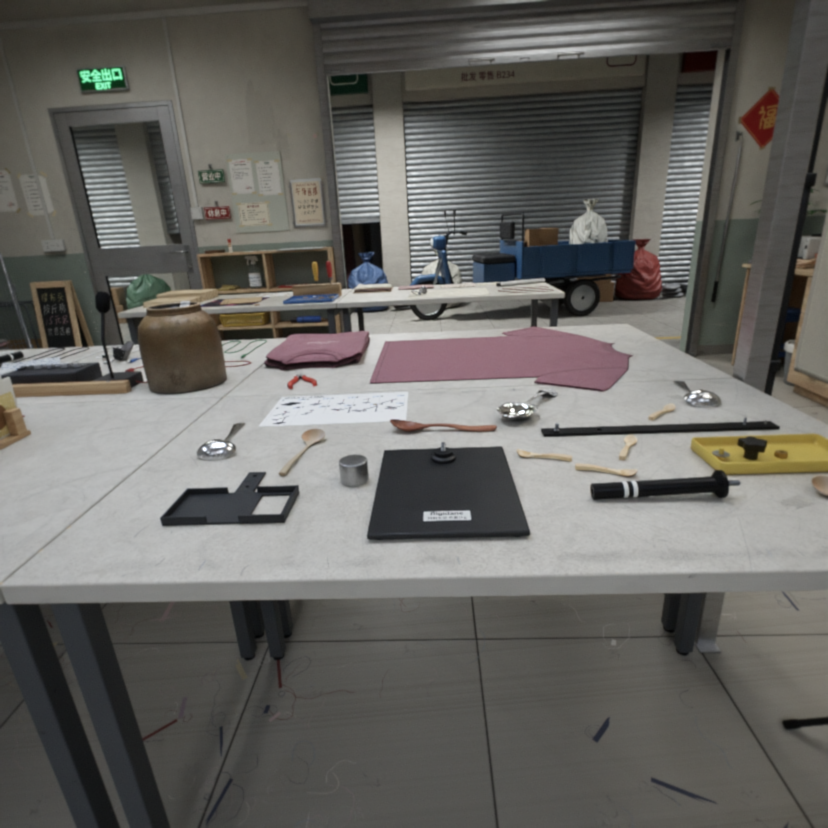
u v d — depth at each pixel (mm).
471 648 1464
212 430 1039
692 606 1343
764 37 3559
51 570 619
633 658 1403
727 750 1151
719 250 4043
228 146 3912
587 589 570
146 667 1458
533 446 888
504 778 1119
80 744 758
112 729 716
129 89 3796
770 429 903
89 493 804
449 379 1284
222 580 585
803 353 1447
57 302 4177
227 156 3926
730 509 671
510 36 3548
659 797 1066
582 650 1438
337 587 581
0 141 3954
